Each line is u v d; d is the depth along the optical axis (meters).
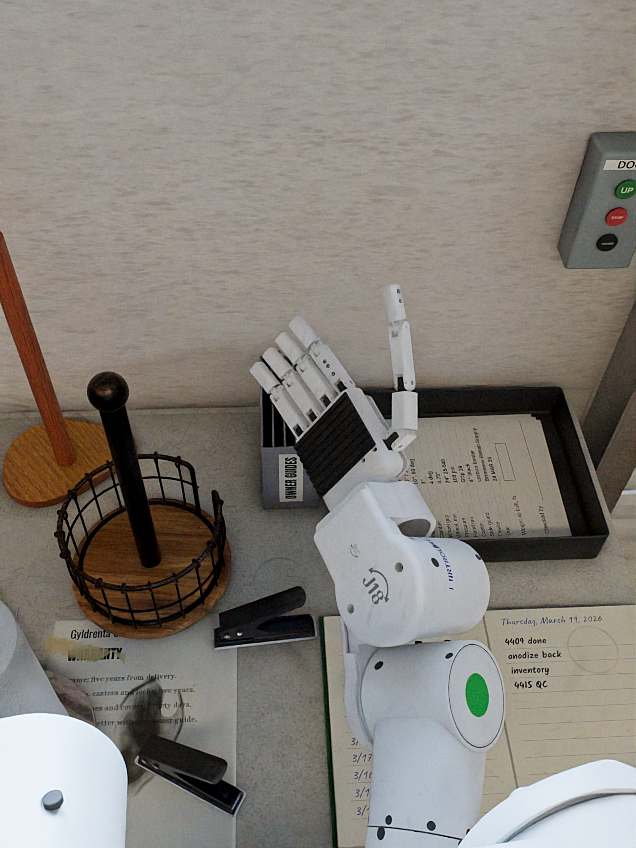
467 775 0.559
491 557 1.029
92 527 1.045
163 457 0.995
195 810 0.845
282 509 1.085
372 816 0.561
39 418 1.176
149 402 1.198
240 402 1.209
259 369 0.755
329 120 0.872
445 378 1.192
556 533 1.065
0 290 0.866
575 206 0.947
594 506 1.048
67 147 0.880
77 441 1.130
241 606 0.931
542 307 1.095
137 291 1.037
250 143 0.888
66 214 0.945
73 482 1.086
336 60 0.823
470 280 1.052
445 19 0.797
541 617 0.980
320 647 0.962
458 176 0.933
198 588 0.937
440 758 0.554
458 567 0.611
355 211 0.962
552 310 1.100
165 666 0.942
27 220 0.948
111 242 0.978
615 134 0.893
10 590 1.000
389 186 0.939
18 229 0.957
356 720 0.609
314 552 1.044
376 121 0.876
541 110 0.876
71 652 0.951
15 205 0.932
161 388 1.177
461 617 0.613
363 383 1.191
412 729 0.572
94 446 1.125
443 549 0.616
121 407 0.778
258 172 0.916
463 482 1.113
